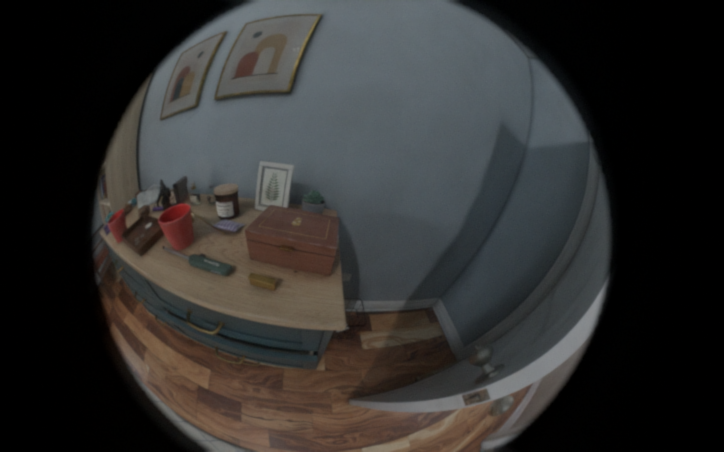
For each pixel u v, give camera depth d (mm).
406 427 414
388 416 500
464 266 1099
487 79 296
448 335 1074
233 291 236
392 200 696
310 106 430
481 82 322
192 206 407
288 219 345
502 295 710
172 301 230
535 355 57
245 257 316
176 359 323
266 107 398
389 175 625
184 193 416
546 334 72
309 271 337
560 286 204
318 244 297
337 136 513
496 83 292
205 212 404
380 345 968
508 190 709
